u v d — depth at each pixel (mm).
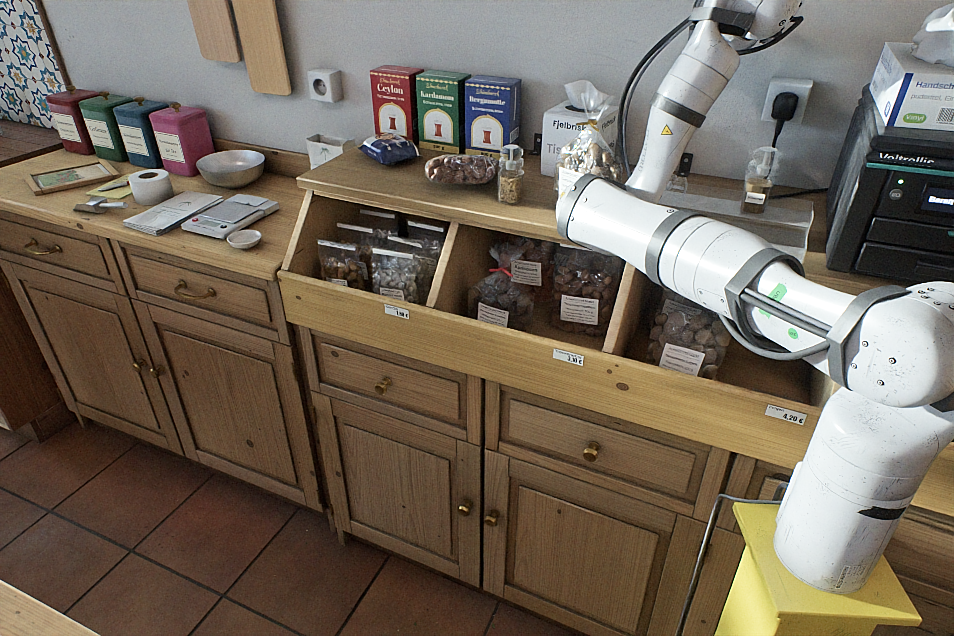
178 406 1808
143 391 1856
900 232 867
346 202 1417
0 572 1745
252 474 1825
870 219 880
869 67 1083
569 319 1248
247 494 1958
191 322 1571
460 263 1232
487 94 1291
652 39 1200
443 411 1305
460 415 1298
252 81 1601
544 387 1123
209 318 1530
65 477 2023
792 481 695
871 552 624
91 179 1684
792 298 578
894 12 1034
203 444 1865
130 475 2027
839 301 541
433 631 1592
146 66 1784
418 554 1615
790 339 589
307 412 1578
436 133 1386
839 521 612
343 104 1567
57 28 1857
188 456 1936
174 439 1919
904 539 995
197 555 1779
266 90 1597
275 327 1453
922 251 869
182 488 1980
